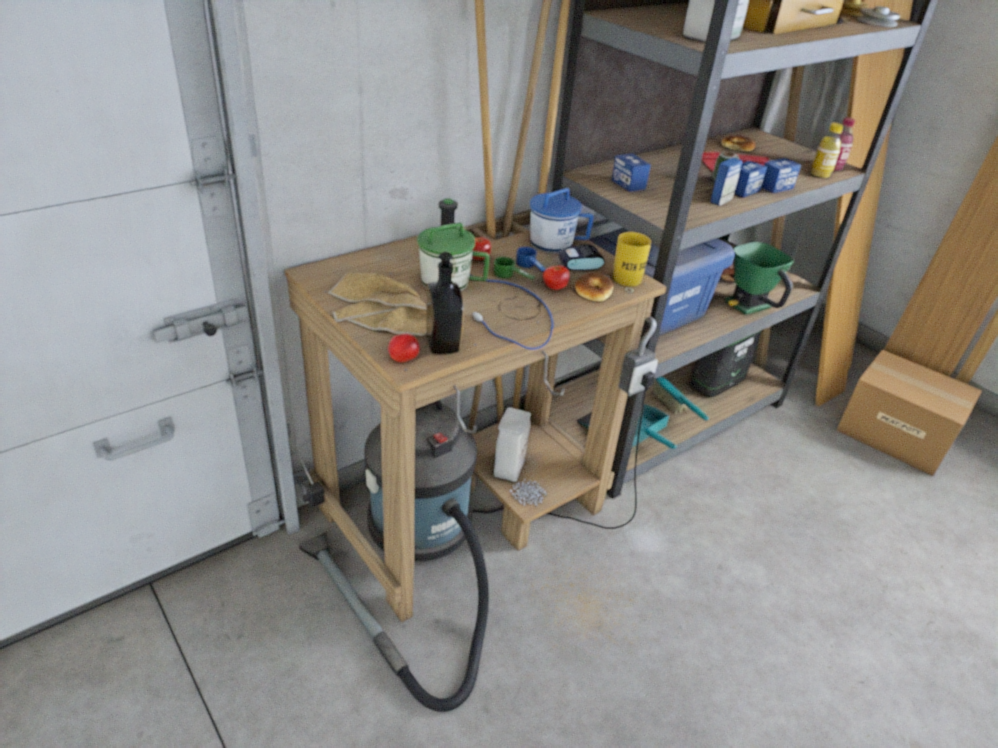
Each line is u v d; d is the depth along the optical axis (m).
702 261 2.245
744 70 1.762
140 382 1.769
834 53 1.947
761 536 2.423
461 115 1.990
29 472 1.718
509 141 2.135
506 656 2.015
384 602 2.126
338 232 1.948
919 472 2.725
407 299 1.756
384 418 1.707
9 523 1.754
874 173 2.815
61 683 1.871
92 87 1.393
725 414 2.759
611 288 1.880
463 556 2.276
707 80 1.709
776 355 3.278
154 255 1.629
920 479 2.695
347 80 1.747
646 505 2.499
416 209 2.061
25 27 1.286
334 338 1.750
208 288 1.748
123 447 1.833
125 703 1.842
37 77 1.334
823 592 2.259
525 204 2.302
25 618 1.918
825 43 1.901
